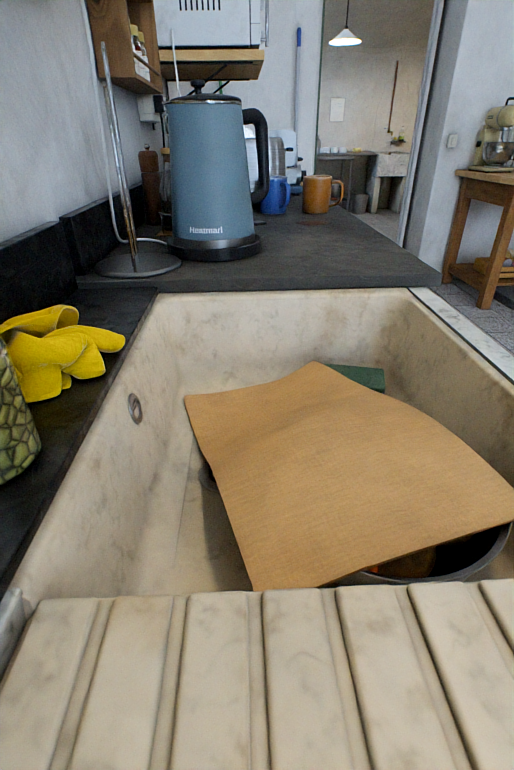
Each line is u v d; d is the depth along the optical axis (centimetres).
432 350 54.0
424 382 54.7
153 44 105.9
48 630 21.6
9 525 24.6
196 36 120.8
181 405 59.5
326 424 40.7
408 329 61.3
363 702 18.7
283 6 262.2
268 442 39.9
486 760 16.9
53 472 28.5
